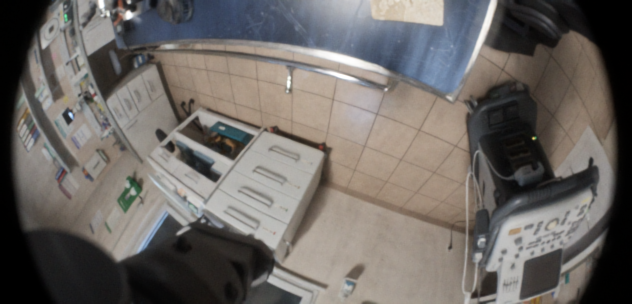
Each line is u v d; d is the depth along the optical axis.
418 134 1.098
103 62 1.001
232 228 0.943
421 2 0.149
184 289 0.063
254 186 1.136
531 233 0.258
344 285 1.148
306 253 1.360
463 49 0.168
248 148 1.441
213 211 0.986
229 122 1.607
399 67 0.229
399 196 1.589
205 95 1.668
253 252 0.168
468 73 0.211
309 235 1.465
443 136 1.020
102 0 0.105
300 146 1.396
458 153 1.041
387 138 1.225
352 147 1.412
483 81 0.678
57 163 0.597
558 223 0.170
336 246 1.417
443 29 0.165
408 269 1.280
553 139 0.517
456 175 1.163
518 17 0.152
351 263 1.324
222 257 0.117
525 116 0.518
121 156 1.698
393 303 1.085
